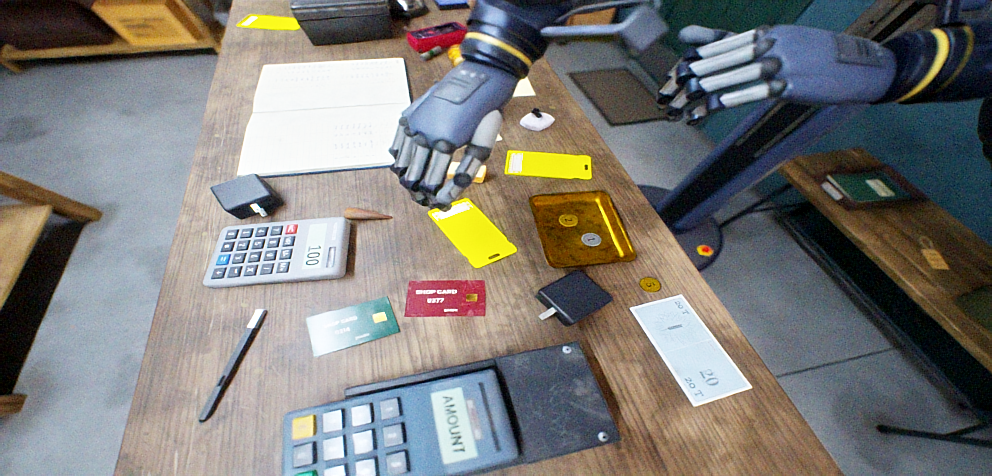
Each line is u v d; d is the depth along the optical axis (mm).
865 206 1016
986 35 209
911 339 1246
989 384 1083
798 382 1165
